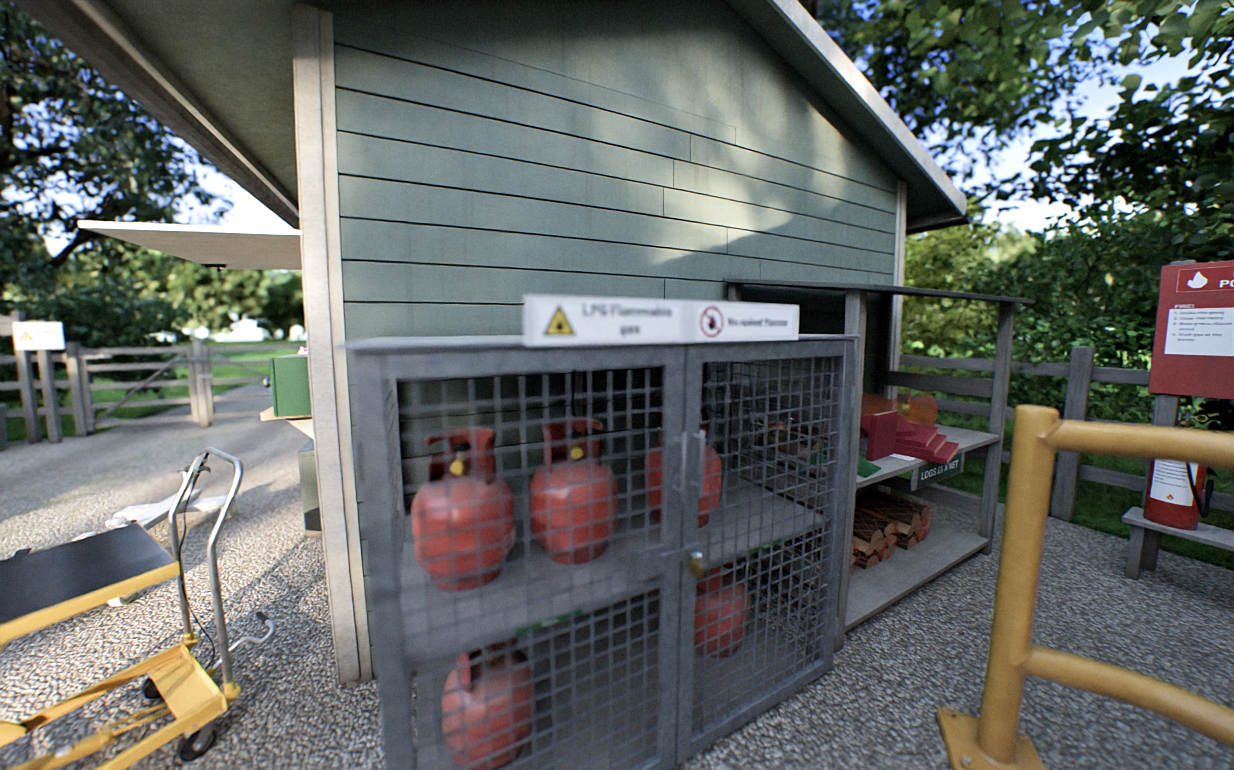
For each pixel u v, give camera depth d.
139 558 1.036
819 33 1.825
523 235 1.477
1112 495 2.640
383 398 0.666
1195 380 1.725
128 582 0.942
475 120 1.369
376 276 1.273
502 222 1.439
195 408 4.921
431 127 1.309
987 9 3.005
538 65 1.448
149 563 1.014
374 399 0.660
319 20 1.144
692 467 0.979
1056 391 2.692
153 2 0.957
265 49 1.231
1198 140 3.050
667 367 0.923
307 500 2.299
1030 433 0.943
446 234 1.358
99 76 5.914
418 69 1.275
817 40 1.822
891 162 2.440
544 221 1.508
